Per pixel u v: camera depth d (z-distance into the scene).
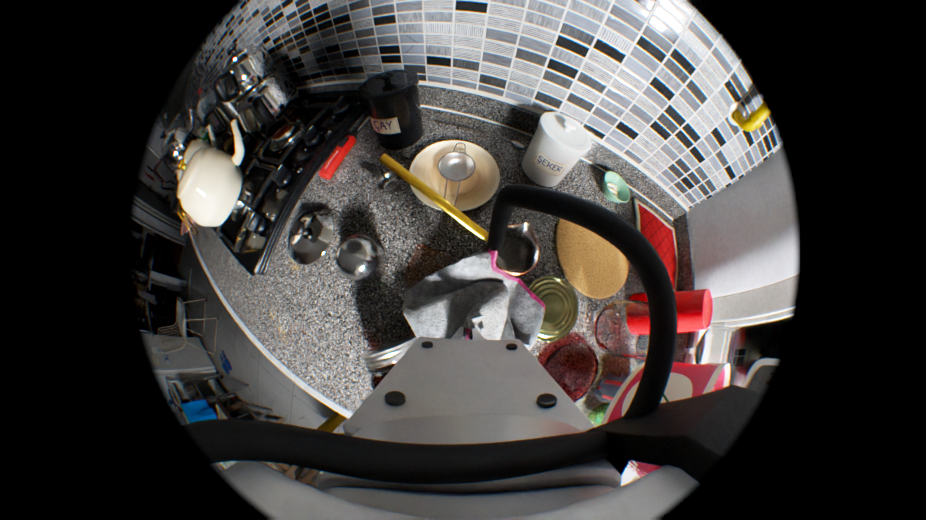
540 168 0.290
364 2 0.125
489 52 0.228
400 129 0.284
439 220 0.297
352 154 0.325
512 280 0.244
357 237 0.227
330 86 0.332
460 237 0.292
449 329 0.211
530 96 0.292
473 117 0.368
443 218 0.298
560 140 0.227
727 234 0.161
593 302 0.277
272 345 0.216
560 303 0.247
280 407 0.760
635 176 0.321
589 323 0.267
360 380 0.223
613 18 0.080
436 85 0.323
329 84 0.335
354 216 0.291
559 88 0.251
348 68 0.292
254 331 0.215
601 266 0.286
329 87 0.334
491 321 0.212
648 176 0.308
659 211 0.350
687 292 0.160
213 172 0.127
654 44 0.076
